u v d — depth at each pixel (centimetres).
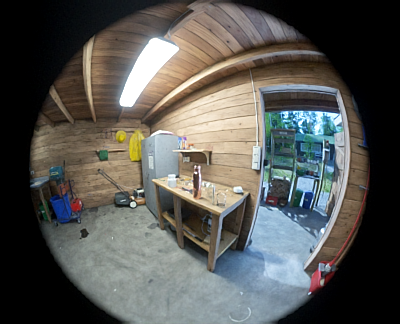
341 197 38.7
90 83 62.2
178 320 27.8
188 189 112.0
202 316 34.0
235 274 83.1
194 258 111.8
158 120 244.3
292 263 71.4
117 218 173.8
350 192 28.8
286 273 61.4
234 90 106.3
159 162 169.8
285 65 55.1
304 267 53.9
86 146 166.5
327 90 34.1
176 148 189.3
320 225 112.2
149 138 176.8
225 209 76.0
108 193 220.0
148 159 186.9
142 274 75.6
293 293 29.5
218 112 127.4
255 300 42.8
